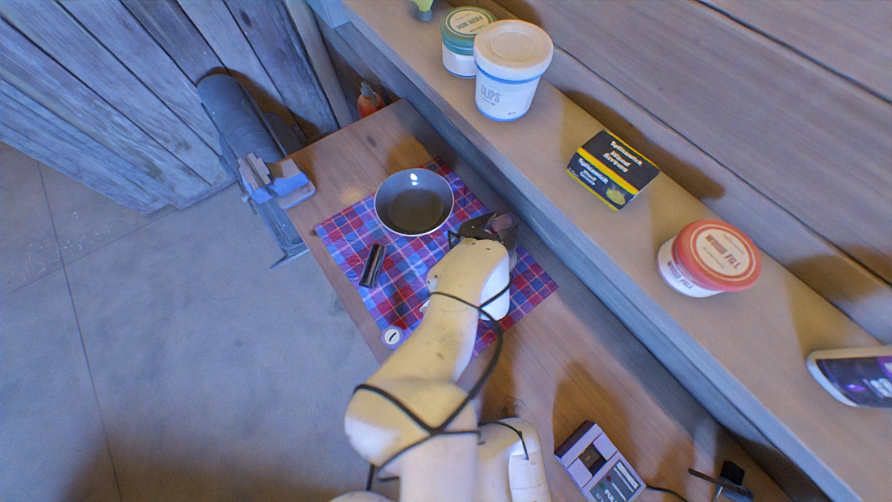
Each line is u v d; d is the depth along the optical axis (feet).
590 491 2.113
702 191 1.553
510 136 1.748
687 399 2.540
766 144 1.238
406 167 3.508
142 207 6.200
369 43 3.953
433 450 0.785
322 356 5.353
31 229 6.327
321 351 5.387
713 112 1.324
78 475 4.622
